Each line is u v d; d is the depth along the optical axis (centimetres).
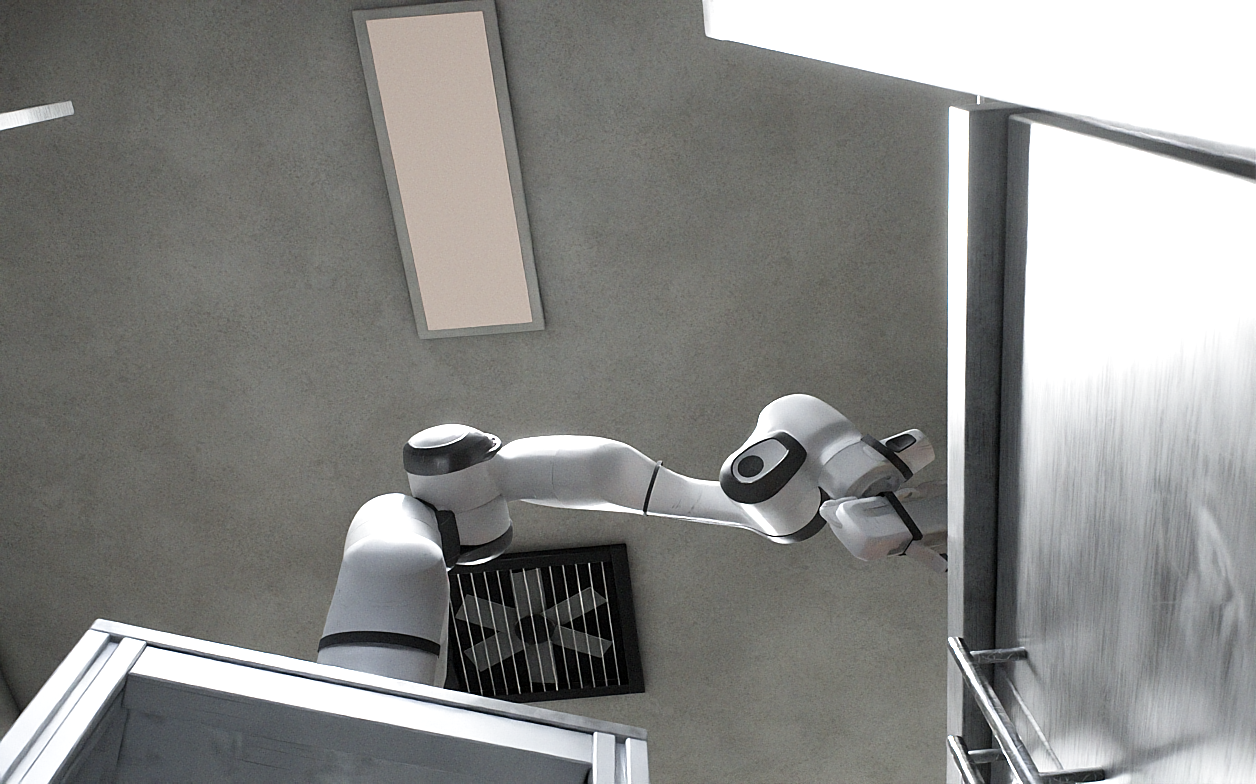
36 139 190.0
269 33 184.9
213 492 219.0
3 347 205.0
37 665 233.8
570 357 210.8
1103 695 61.0
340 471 218.4
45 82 186.2
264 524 222.4
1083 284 57.3
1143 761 56.3
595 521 225.6
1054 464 64.5
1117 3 32.7
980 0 44.7
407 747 78.6
